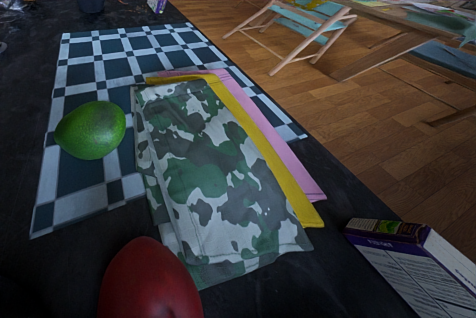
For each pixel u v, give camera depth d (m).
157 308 0.098
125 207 0.164
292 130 0.239
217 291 0.130
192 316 0.099
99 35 0.402
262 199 0.165
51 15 0.470
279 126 0.243
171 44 0.392
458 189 0.744
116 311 0.098
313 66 1.384
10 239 0.143
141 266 0.112
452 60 0.995
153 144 0.203
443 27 0.872
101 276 0.131
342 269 0.142
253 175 0.174
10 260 0.135
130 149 0.205
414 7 1.117
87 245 0.143
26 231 0.147
